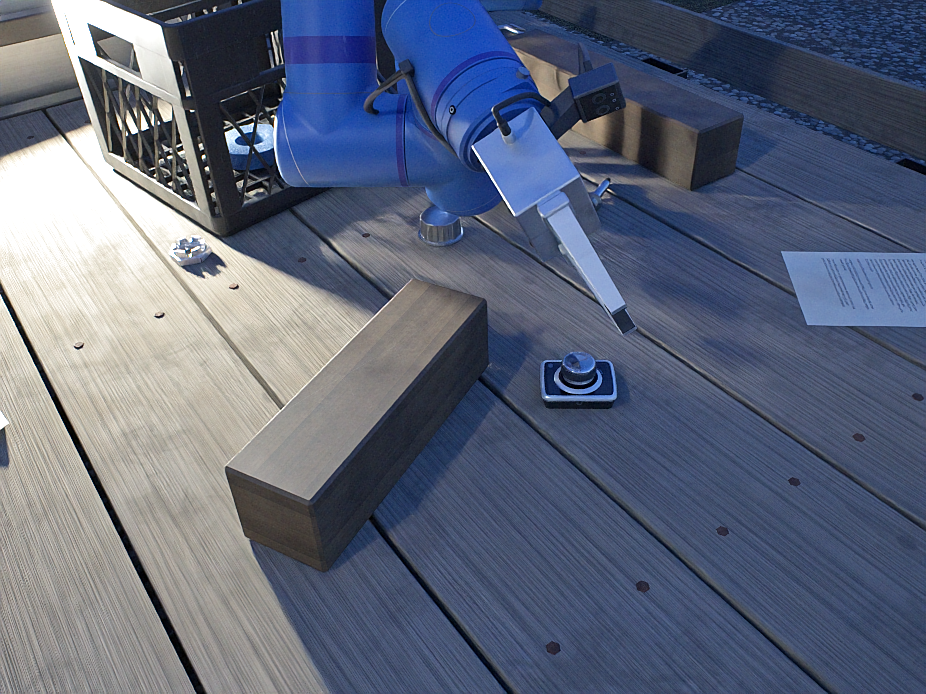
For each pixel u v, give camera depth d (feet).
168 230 3.854
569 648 2.182
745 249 3.554
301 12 2.912
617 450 2.703
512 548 2.429
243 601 2.326
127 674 2.171
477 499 2.573
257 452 2.346
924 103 5.807
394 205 3.945
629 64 5.147
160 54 3.305
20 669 2.193
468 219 3.824
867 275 3.376
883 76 5.996
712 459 2.659
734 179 4.012
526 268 3.508
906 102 5.908
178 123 3.482
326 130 3.010
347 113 3.008
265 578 2.382
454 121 2.579
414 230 3.770
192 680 4.148
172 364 3.120
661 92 4.089
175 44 3.224
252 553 2.450
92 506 2.608
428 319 2.781
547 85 4.489
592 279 2.265
